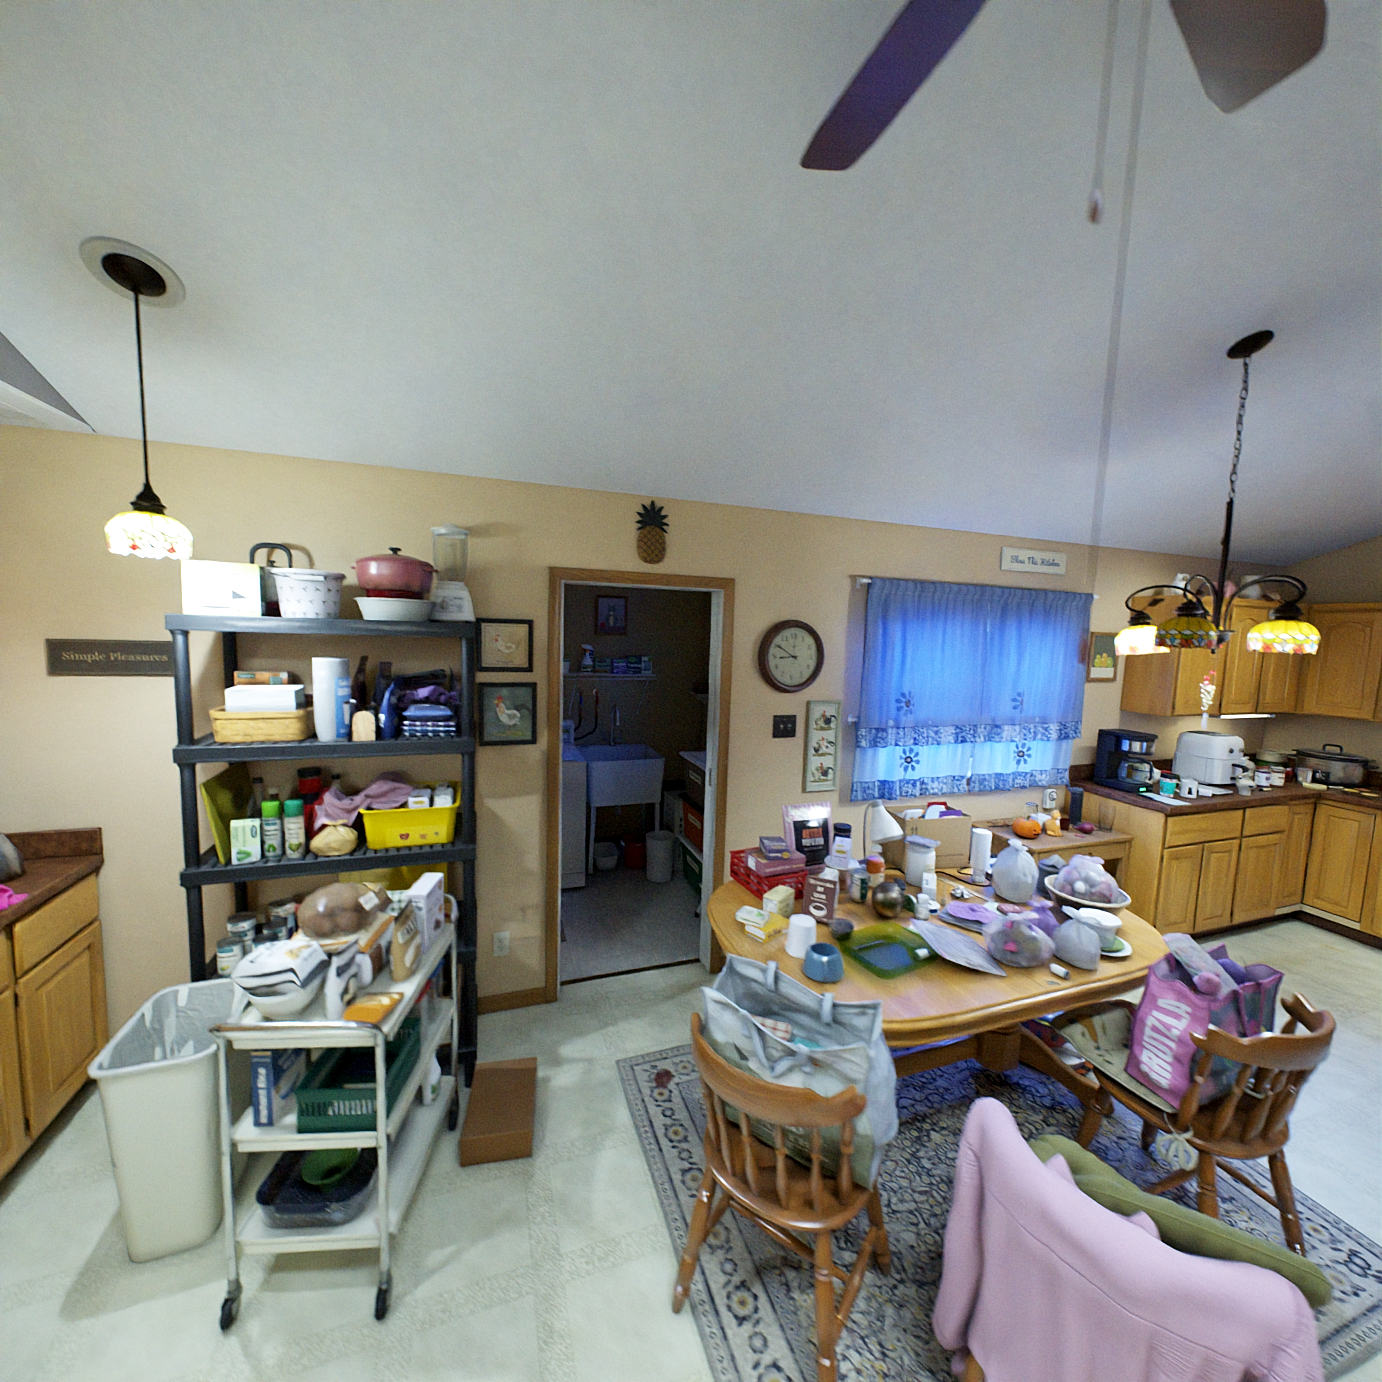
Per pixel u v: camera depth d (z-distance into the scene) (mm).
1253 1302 909
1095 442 2638
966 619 3373
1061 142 1399
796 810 2588
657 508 2799
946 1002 1705
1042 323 1938
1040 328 1959
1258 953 3537
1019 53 1223
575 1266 1683
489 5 1089
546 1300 1596
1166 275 1792
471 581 2559
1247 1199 1944
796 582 3086
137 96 1178
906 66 1029
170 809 2282
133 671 2186
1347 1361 1509
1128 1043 1963
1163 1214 1000
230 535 2256
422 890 1889
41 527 2072
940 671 3347
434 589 2350
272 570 1986
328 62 1150
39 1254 1671
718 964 3150
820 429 2392
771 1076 1452
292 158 1306
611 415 2211
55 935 1985
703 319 1816
